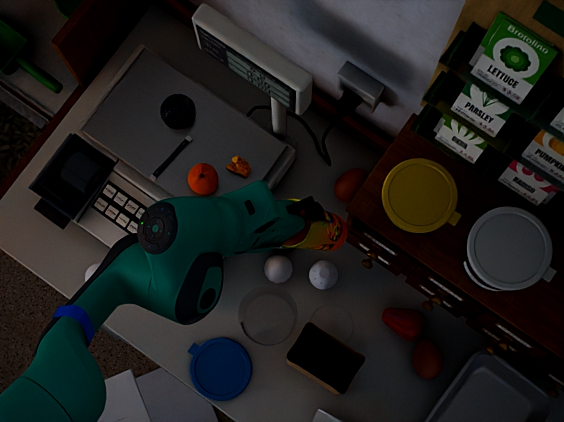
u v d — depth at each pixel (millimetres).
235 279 1851
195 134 1787
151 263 1251
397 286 1840
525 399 1789
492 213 1426
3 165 2171
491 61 1153
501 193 1563
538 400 1763
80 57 1859
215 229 1269
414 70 1477
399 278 1843
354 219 1576
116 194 1803
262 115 1914
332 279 1782
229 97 1924
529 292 1530
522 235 1420
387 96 1656
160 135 1788
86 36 1824
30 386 1123
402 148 1582
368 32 1461
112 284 1311
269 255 1859
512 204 1559
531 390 1757
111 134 1791
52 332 1222
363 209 1564
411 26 1344
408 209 1483
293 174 1889
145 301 1295
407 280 1729
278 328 1831
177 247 1224
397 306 1833
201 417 2673
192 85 1806
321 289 1843
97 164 1838
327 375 1811
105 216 1805
